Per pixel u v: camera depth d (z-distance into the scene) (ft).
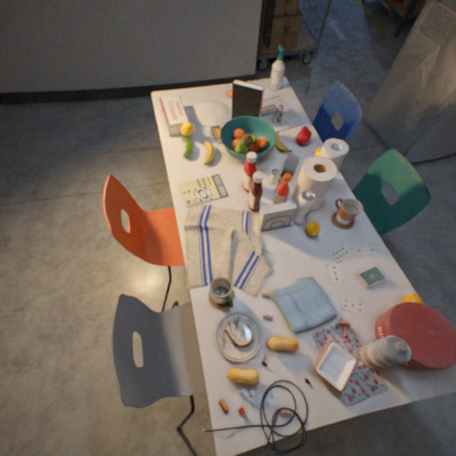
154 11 7.862
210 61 9.141
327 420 2.970
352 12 12.599
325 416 2.985
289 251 3.949
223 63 9.286
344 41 11.527
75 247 6.588
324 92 9.935
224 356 3.225
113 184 4.408
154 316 4.171
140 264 6.408
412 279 6.431
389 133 8.350
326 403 3.040
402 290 3.709
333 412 3.005
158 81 9.252
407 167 4.648
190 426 4.925
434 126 7.191
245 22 8.556
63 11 7.525
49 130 8.503
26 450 4.790
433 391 3.153
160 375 3.830
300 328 3.292
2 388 5.194
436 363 2.965
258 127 4.913
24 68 8.308
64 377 5.265
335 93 5.854
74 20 7.689
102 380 5.240
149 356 3.758
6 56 8.040
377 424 5.051
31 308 5.871
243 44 8.997
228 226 4.123
